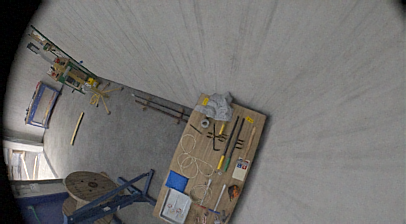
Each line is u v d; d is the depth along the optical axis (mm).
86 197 922
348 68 265
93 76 2218
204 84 1030
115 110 1965
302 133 484
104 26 528
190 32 517
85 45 828
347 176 197
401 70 86
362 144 182
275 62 526
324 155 306
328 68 382
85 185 1084
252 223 567
